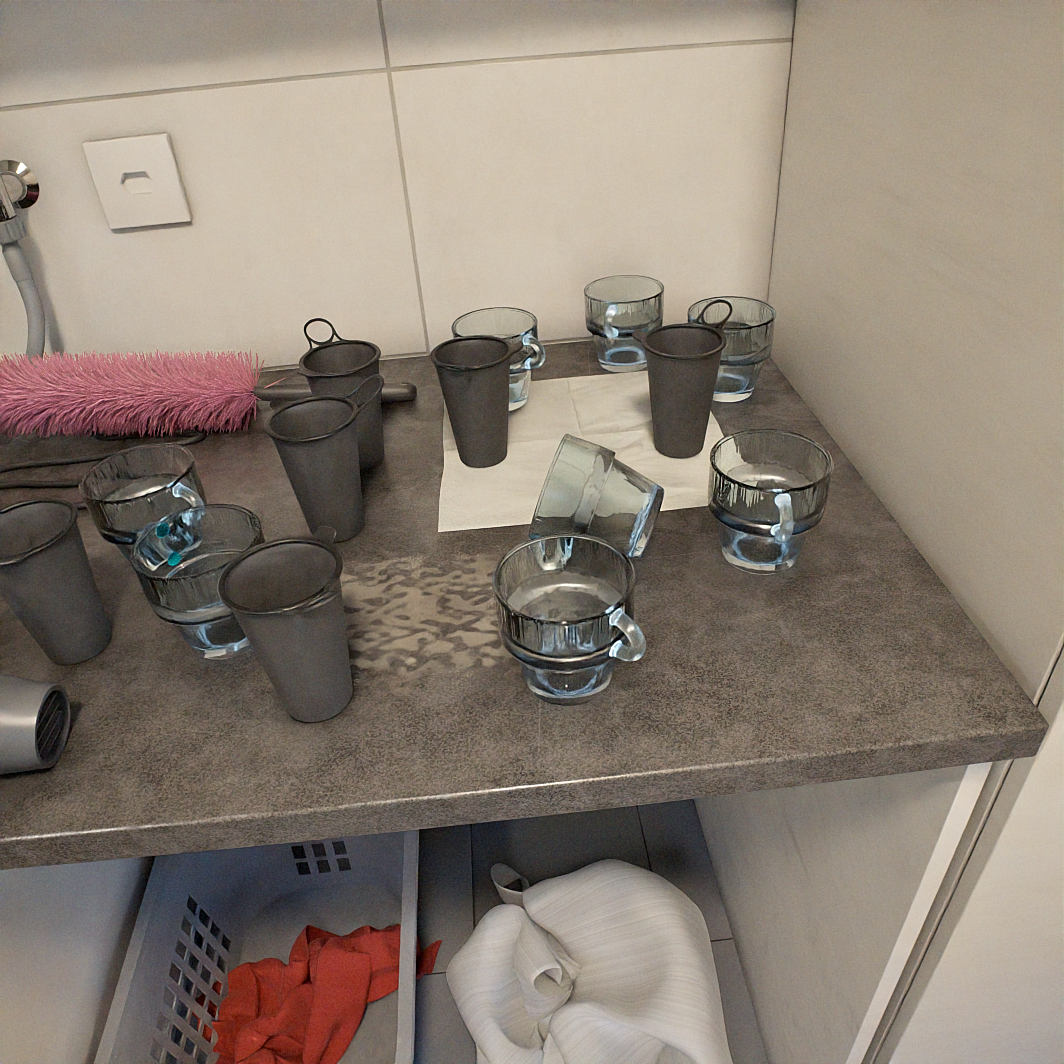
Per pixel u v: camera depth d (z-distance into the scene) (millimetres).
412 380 918
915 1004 751
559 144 854
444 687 540
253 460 796
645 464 744
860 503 677
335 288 921
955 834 596
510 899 1307
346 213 876
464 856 1437
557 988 1243
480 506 706
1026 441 516
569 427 808
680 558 633
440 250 907
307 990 1211
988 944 688
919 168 606
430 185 867
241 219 869
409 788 477
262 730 519
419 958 1267
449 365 653
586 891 1209
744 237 927
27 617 543
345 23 774
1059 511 491
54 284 890
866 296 715
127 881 1130
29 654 589
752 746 486
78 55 768
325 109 816
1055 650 507
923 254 614
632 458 754
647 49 809
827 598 586
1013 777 567
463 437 736
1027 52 472
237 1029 1208
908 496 677
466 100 822
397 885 1357
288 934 1334
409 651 569
